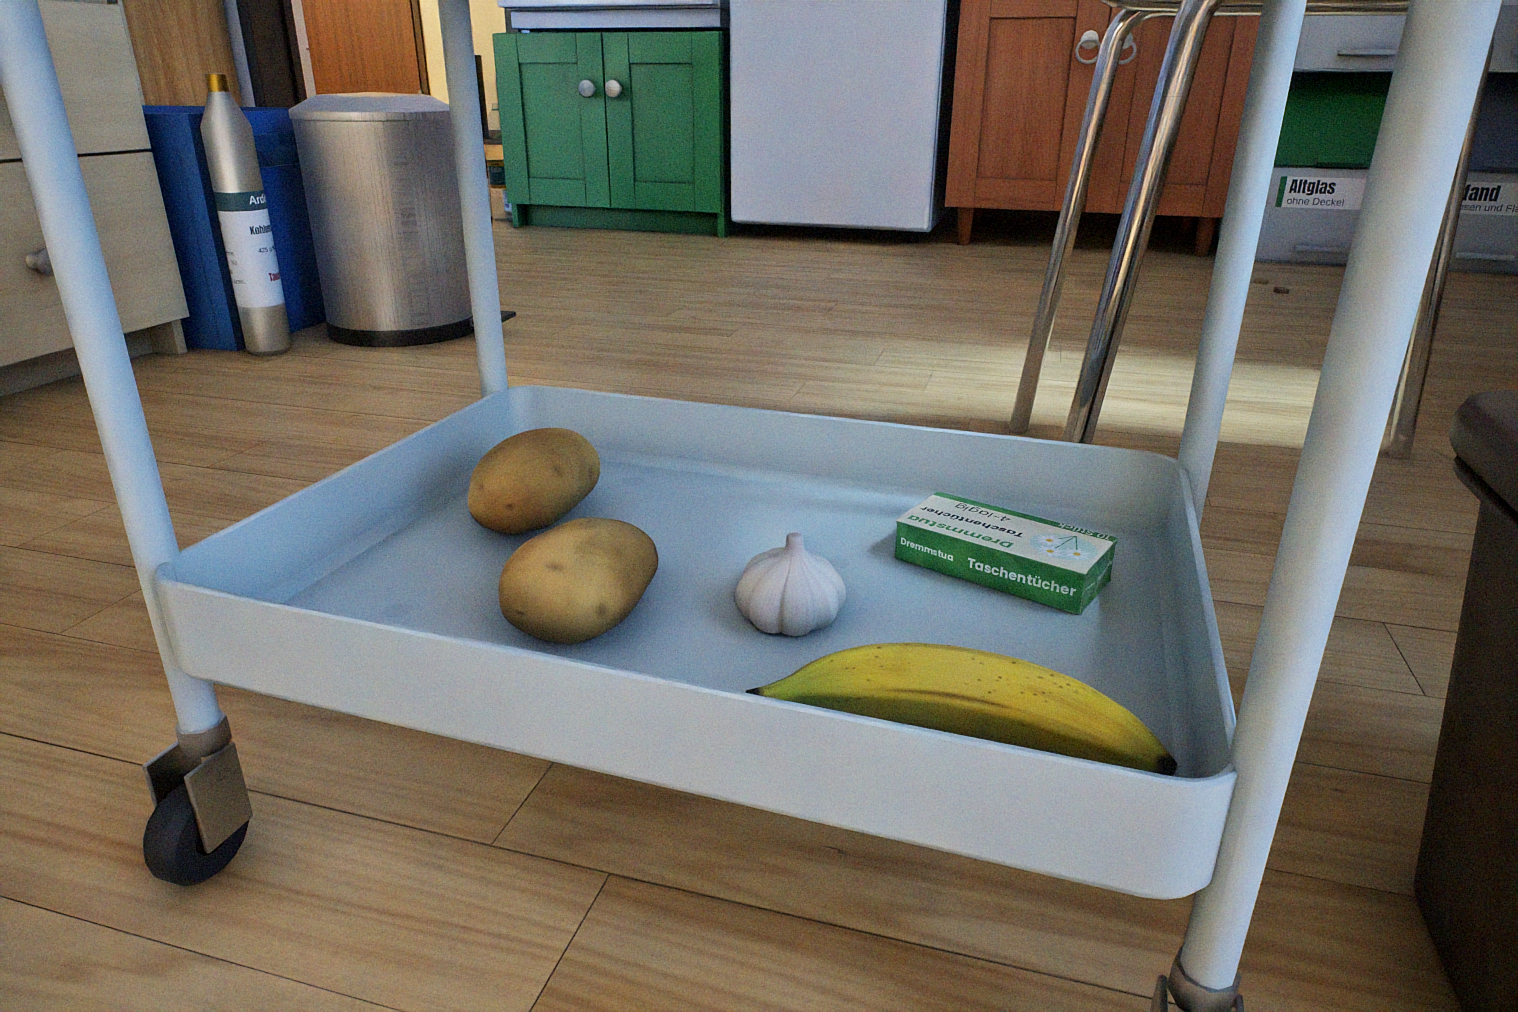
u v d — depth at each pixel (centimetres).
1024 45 209.0
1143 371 132.0
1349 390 24.9
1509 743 37.4
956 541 50.4
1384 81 204.1
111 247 122.9
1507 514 35.8
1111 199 215.0
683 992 41.8
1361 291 24.2
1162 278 194.6
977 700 37.0
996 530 51.0
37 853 49.1
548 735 37.1
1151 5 88.0
